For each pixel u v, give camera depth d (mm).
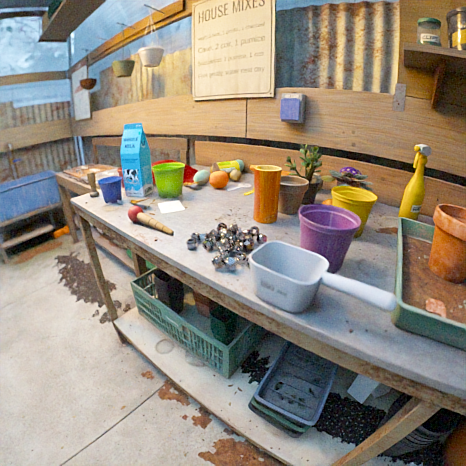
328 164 912
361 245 542
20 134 2043
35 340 1157
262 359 967
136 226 632
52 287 1619
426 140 663
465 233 325
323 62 865
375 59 737
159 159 1780
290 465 585
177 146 1404
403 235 571
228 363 819
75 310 1431
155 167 845
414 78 608
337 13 737
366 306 359
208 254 510
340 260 425
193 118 1296
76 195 1956
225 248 483
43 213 2604
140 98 1689
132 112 1631
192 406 935
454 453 415
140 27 1246
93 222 767
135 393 970
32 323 1272
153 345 1023
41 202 2073
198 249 528
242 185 974
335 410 726
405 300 352
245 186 961
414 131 680
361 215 537
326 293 395
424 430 399
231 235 547
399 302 294
